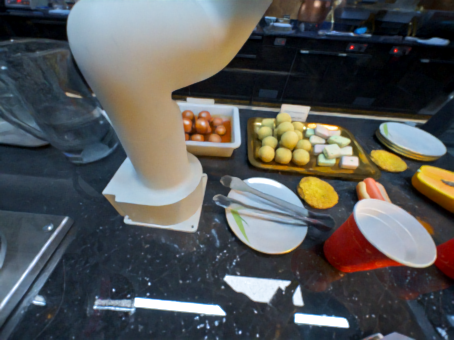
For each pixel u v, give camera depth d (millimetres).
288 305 226
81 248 262
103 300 221
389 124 515
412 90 2193
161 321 210
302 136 489
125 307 217
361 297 236
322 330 211
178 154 219
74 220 292
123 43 120
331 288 242
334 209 332
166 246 270
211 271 249
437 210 341
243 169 394
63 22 1912
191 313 216
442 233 308
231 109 493
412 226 204
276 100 2423
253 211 285
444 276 259
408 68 2018
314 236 293
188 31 149
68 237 272
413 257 189
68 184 342
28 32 2031
